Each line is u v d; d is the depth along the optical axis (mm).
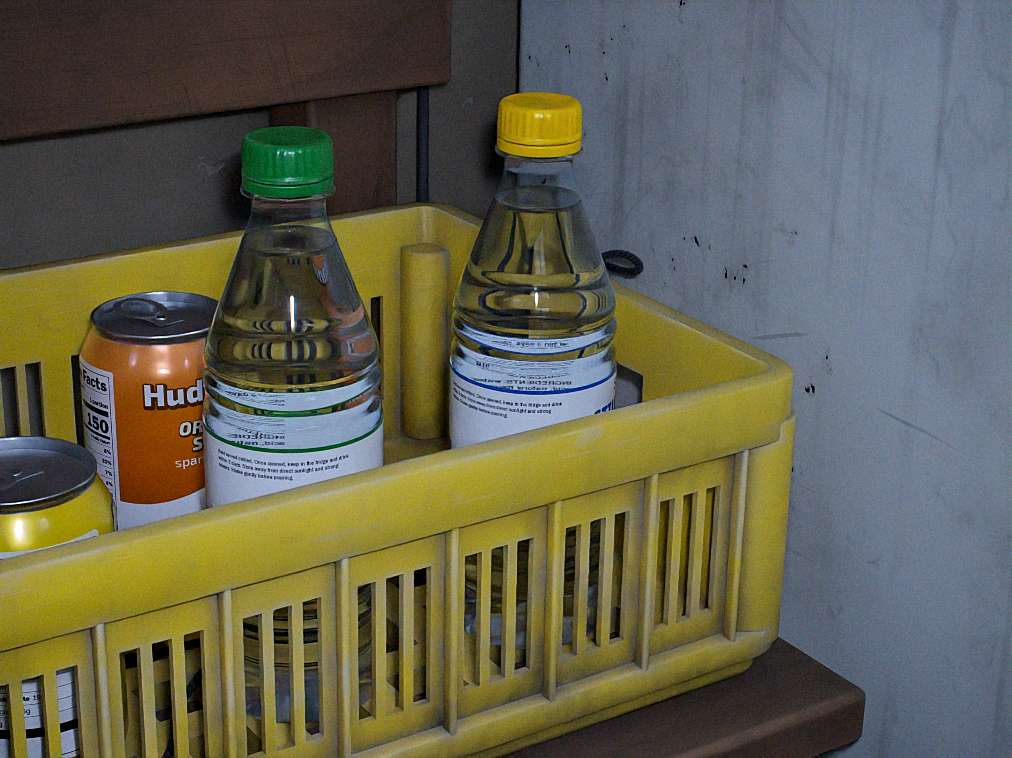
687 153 887
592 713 739
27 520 627
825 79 802
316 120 934
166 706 750
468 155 1081
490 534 682
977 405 765
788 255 842
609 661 735
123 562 594
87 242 970
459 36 1053
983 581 781
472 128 1077
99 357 775
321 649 657
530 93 731
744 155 854
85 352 784
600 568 720
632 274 890
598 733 740
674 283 914
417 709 689
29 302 832
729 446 724
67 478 649
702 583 804
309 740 667
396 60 927
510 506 673
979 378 761
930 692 819
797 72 815
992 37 722
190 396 775
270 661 646
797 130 822
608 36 921
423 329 934
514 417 733
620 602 812
